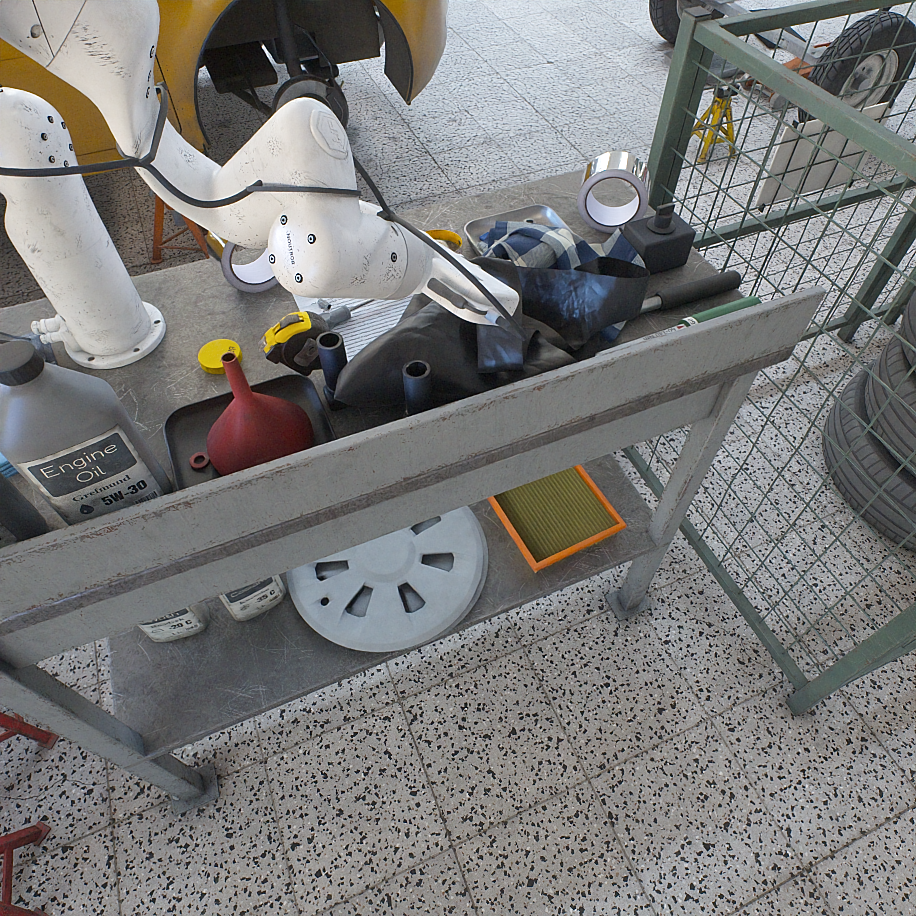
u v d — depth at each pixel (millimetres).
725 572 1523
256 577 826
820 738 1383
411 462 715
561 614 1550
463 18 3699
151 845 1264
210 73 2312
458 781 1332
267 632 1190
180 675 1143
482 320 636
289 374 809
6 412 551
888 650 1099
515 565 1272
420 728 1394
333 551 854
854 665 1186
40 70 1719
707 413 991
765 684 1451
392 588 1218
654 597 1576
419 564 1248
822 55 2573
